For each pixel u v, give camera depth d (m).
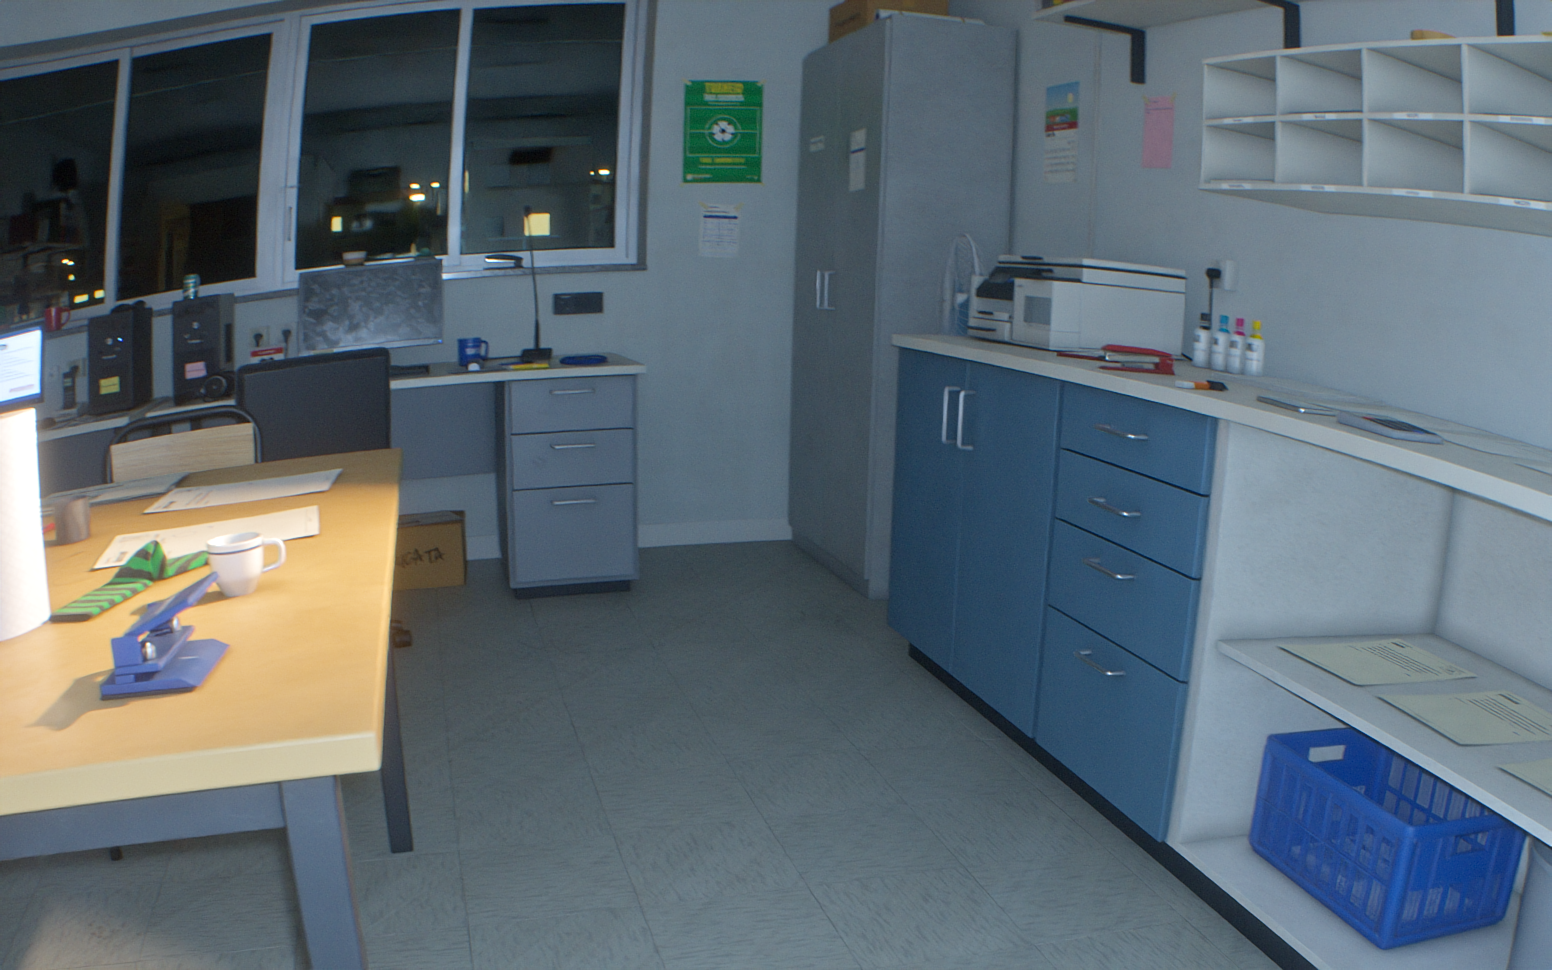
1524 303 1.880
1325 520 2.056
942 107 3.453
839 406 4.100
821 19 4.036
